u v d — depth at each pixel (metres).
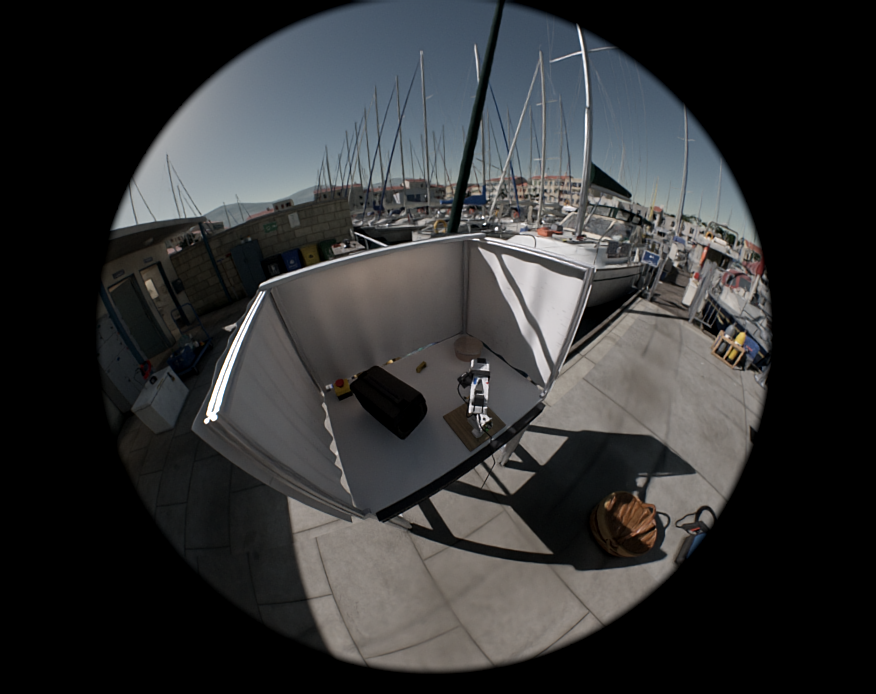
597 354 2.098
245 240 3.969
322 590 0.590
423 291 0.954
